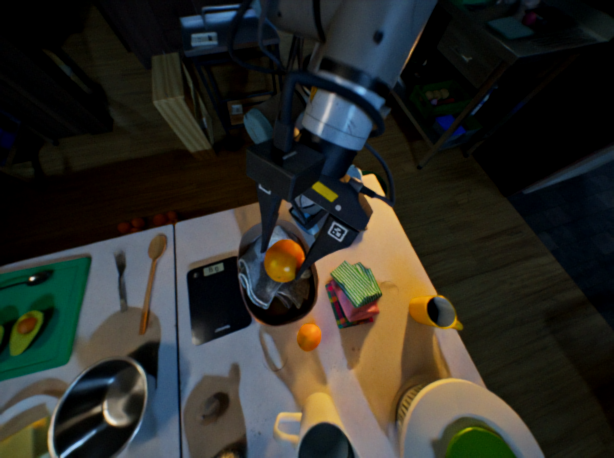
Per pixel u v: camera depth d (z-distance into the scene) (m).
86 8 2.733
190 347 0.535
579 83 1.126
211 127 1.813
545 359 1.175
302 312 0.548
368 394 0.503
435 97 1.681
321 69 0.144
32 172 1.619
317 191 0.195
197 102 1.561
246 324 0.545
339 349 0.541
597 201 1.642
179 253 0.638
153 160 1.700
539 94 1.292
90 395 0.465
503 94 1.473
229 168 1.685
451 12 1.130
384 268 0.635
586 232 1.523
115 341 0.536
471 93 1.681
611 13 0.978
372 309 0.567
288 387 0.505
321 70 0.144
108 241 0.648
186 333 0.548
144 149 1.746
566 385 1.125
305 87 0.329
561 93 1.201
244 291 0.446
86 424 0.445
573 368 1.160
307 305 0.578
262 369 0.519
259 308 0.508
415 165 1.749
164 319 0.560
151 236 0.659
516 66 1.047
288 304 0.461
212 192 1.585
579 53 1.050
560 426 1.052
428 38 1.923
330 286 0.599
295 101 0.343
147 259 0.628
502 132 1.541
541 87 1.218
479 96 1.125
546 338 1.220
